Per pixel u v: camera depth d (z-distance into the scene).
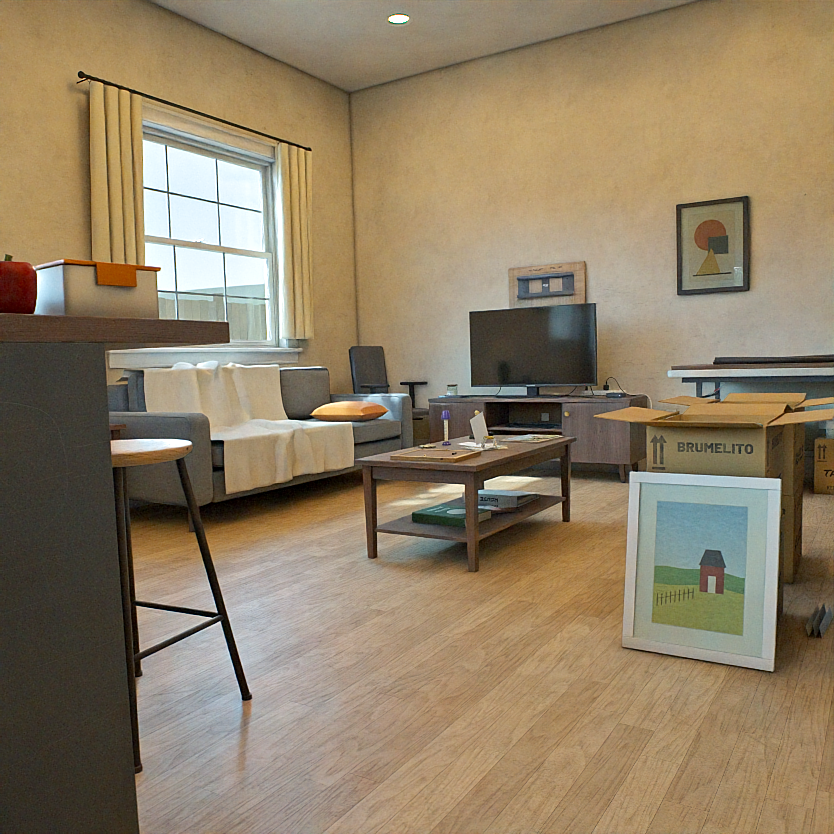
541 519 3.896
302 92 5.845
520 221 5.627
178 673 2.047
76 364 1.103
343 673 2.020
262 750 1.620
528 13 4.962
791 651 2.058
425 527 3.199
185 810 1.400
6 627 1.017
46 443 1.064
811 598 2.496
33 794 1.051
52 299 1.190
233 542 3.590
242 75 5.299
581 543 3.363
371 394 5.532
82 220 4.265
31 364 1.043
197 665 2.101
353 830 1.327
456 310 5.980
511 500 3.582
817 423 4.679
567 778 1.473
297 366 5.859
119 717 1.173
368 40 5.315
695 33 4.858
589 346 5.088
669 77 4.970
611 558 3.094
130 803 1.191
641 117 5.091
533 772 1.500
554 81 5.393
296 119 5.793
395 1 4.742
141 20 4.566
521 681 1.934
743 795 1.388
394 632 2.321
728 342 4.921
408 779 1.489
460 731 1.680
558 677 1.951
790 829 1.279
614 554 3.155
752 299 4.820
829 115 4.494
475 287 5.874
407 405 5.409
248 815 1.380
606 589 2.682
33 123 3.999
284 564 3.162
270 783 1.488
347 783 1.481
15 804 1.028
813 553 3.053
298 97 5.807
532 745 1.607
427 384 6.182
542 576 2.871
